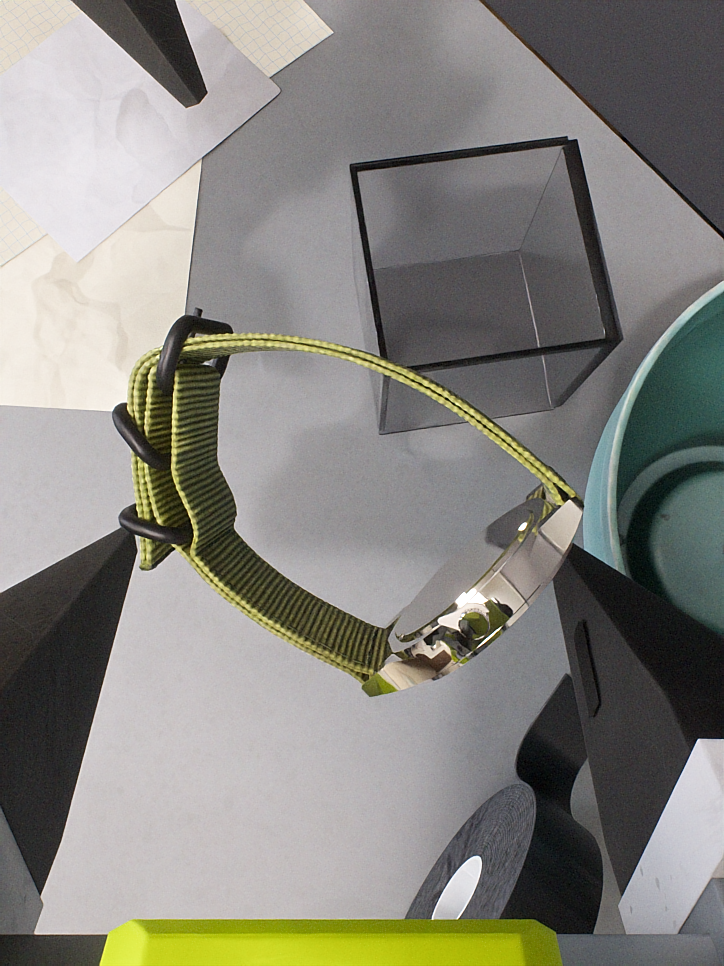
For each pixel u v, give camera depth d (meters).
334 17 0.337
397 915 0.264
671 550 0.275
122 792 0.270
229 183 0.320
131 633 0.281
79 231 0.312
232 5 0.336
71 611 0.108
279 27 0.335
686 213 0.320
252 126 0.325
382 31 0.336
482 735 0.276
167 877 0.265
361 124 0.326
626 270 0.315
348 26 0.336
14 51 0.329
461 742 0.276
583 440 0.299
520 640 0.283
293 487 0.294
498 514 0.293
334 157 0.323
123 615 0.283
